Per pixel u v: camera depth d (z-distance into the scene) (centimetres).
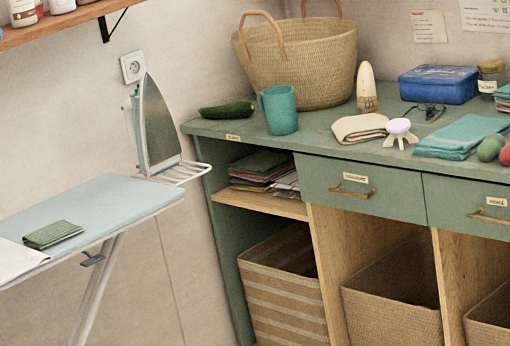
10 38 244.9
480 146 237.9
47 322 285.9
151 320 312.8
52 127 281.5
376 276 306.0
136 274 307.1
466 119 262.6
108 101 294.0
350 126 269.1
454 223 247.4
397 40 310.4
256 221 334.5
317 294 302.1
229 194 317.2
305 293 305.7
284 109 281.5
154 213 258.0
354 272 303.1
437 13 295.7
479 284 272.0
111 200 265.6
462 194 242.4
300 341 316.4
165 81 307.8
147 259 309.6
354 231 301.1
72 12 263.4
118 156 298.4
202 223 323.6
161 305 315.1
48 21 257.3
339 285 294.2
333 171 272.0
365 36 319.2
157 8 302.8
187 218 319.1
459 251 263.5
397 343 284.1
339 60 292.9
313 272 351.6
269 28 323.8
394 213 261.1
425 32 301.4
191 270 322.3
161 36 305.0
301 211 294.0
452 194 244.7
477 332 260.0
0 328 274.9
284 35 323.6
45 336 285.8
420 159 247.9
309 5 331.9
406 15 304.5
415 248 318.3
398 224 315.4
